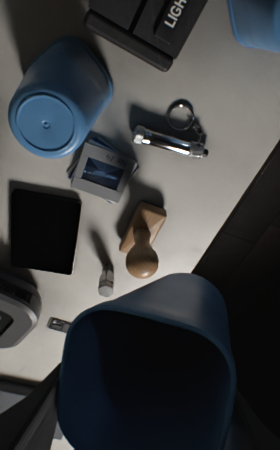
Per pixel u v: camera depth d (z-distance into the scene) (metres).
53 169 0.368
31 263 0.429
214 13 0.291
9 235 0.415
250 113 0.336
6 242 0.420
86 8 0.289
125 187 0.379
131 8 0.239
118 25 0.247
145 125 0.342
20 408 0.125
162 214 0.379
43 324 0.499
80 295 0.468
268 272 1.480
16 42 0.303
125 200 0.388
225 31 0.298
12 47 0.305
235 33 0.290
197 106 0.332
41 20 0.294
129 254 0.350
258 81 0.320
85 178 0.366
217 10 0.290
